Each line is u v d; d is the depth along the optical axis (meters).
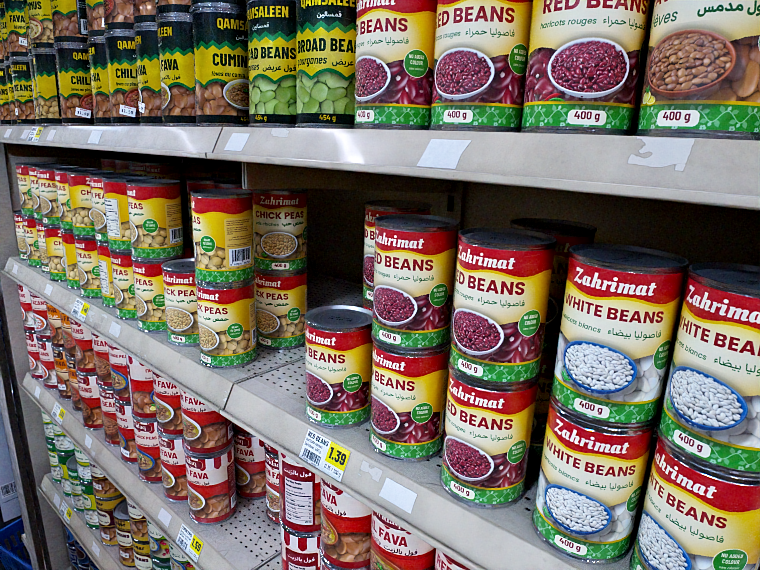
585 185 0.294
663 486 0.327
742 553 0.304
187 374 0.681
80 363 0.999
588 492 0.357
